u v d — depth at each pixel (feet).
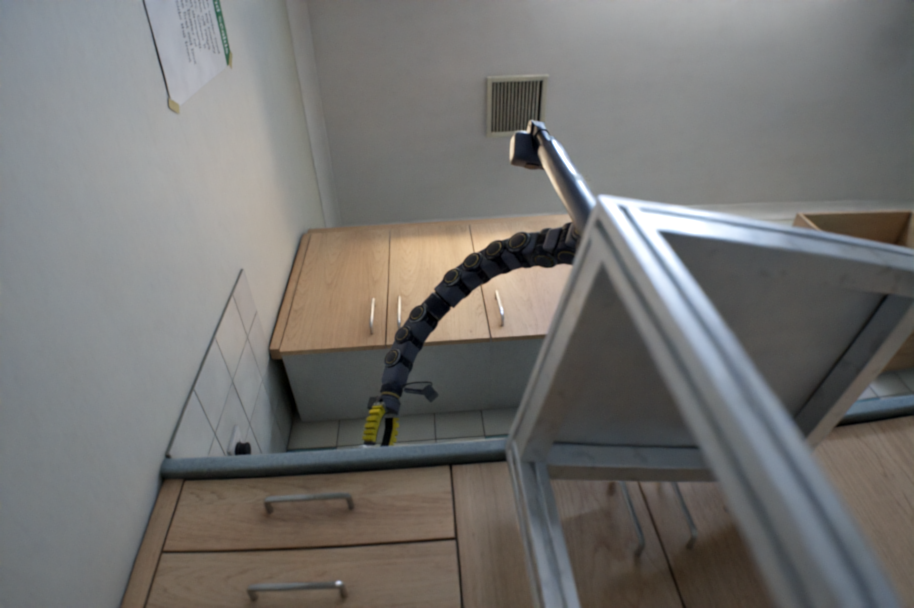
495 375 5.289
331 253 6.158
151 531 2.575
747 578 2.309
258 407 4.482
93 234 2.351
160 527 2.594
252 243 4.691
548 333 2.053
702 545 2.457
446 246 6.215
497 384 5.370
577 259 1.839
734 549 2.428
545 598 1.819
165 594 2.318
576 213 2.779
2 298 1.754
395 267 5.892
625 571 2.380
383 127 7.544
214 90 3.933
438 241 6.310
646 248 1.530
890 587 0.723
